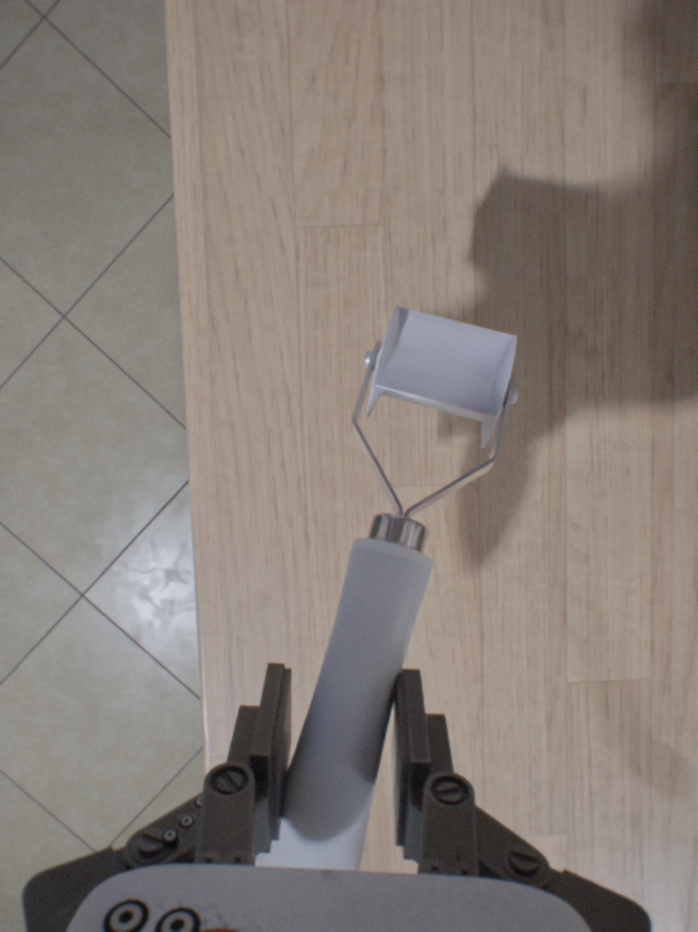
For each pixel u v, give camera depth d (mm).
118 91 1203
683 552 365
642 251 351
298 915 137
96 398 1248
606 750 374
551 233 350
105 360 1243
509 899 143
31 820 1316
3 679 1292
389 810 375
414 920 136
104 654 1289
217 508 360
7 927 1334
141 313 1236
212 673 368
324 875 147
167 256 1228
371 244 349
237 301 351
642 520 363
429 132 345
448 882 146
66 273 1229
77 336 1238
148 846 164
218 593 364
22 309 1233
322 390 355
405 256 350
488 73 343
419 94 343
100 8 1191
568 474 361
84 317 1236
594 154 347
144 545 1273
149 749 1306
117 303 1234
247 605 365
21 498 1262
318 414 356
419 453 359
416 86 343
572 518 363
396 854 378
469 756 373
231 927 134
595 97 344
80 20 1192
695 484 362
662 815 378
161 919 136
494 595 366
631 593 367
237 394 355
